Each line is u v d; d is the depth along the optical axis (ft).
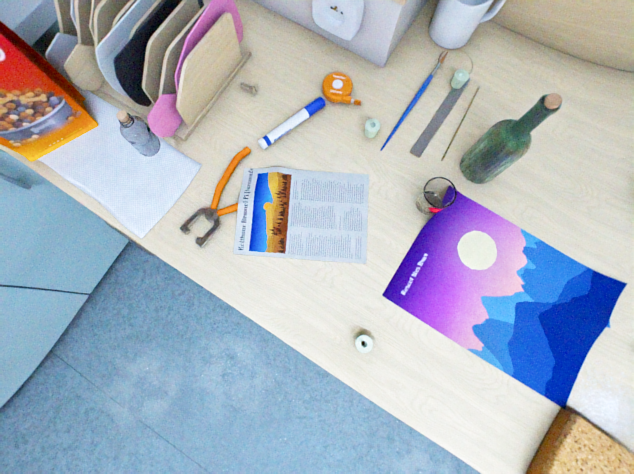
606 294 1.765
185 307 4.579
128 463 4.184
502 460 1.630
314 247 1.858
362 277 1.822
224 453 4.198
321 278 1.824
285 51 2.122
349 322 1.775
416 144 1.972
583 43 2.015
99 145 2.002
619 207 1.885
